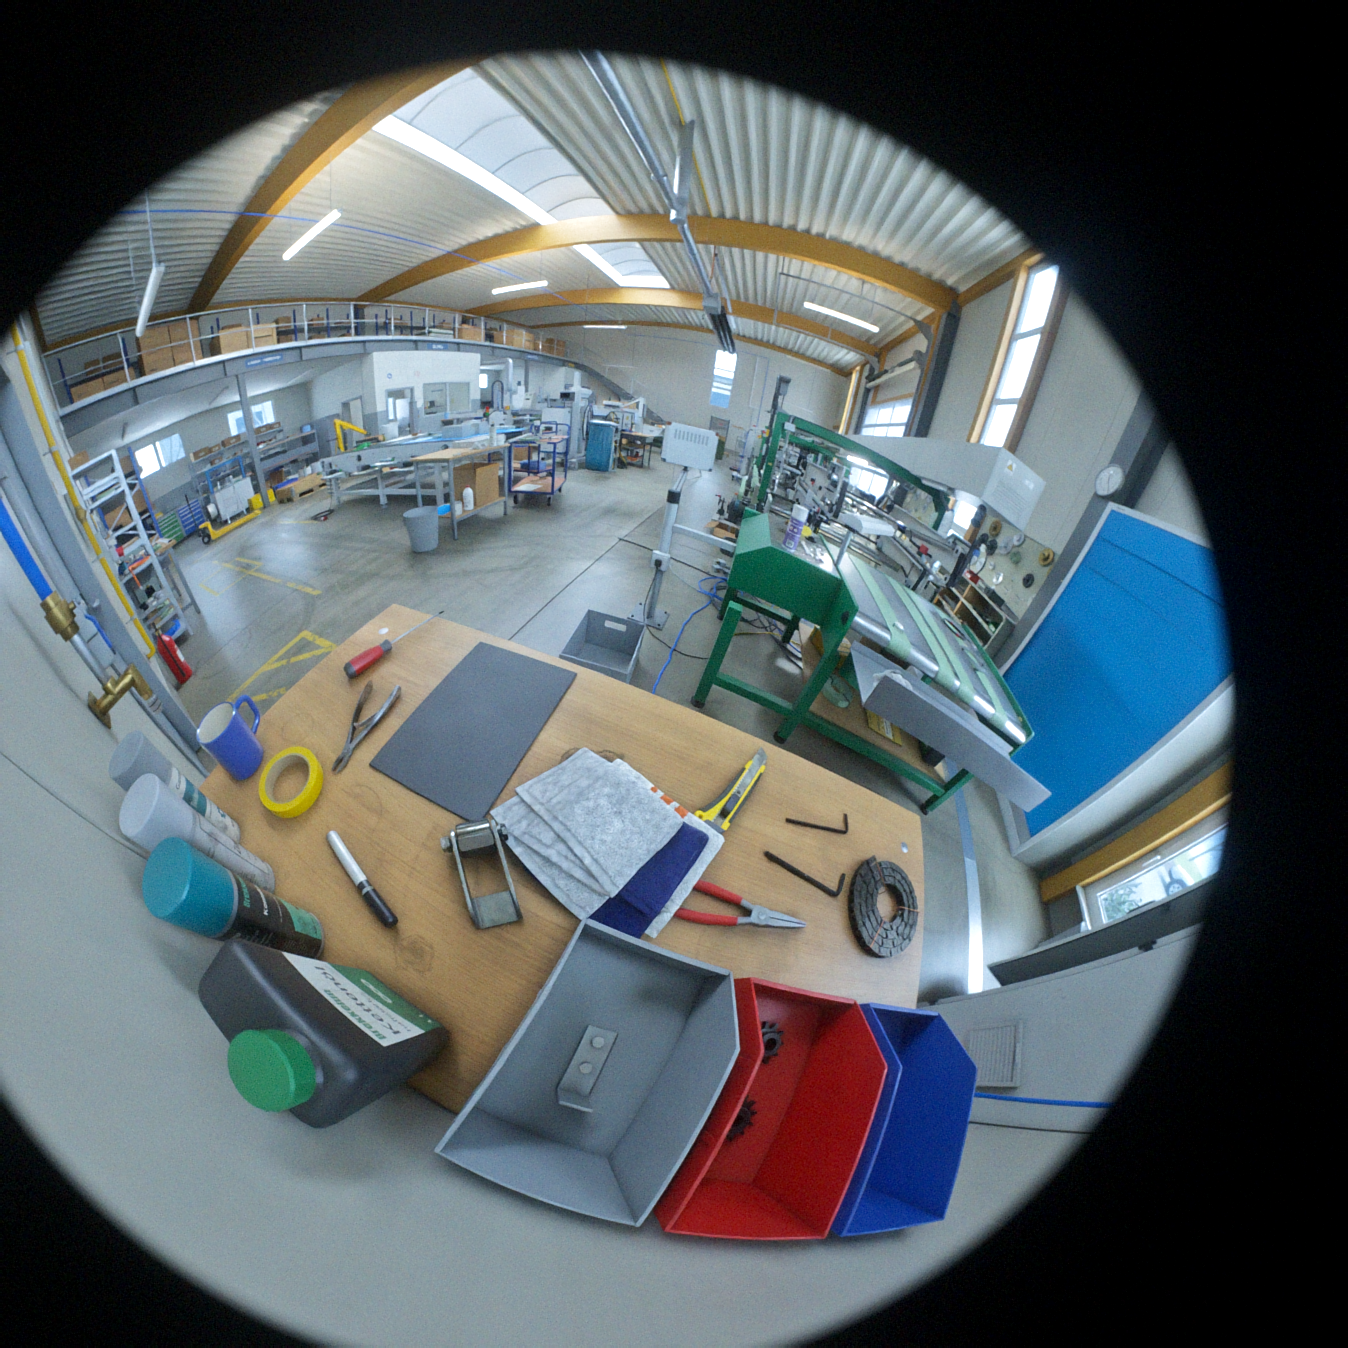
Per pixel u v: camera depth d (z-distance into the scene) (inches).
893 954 10.12
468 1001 10.78
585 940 12.57
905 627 39.93
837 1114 4.49
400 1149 4.11
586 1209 3.07
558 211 91.45
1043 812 32.70
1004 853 40.52
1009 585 64.45
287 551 122.71
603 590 94.24
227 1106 2.13
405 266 144.72
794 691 73.37
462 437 120.15
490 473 115.11
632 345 420.22
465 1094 8.03
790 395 366.73
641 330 387.72
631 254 163.75
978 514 37.20
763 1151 5.36
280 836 14.22
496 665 22.44
